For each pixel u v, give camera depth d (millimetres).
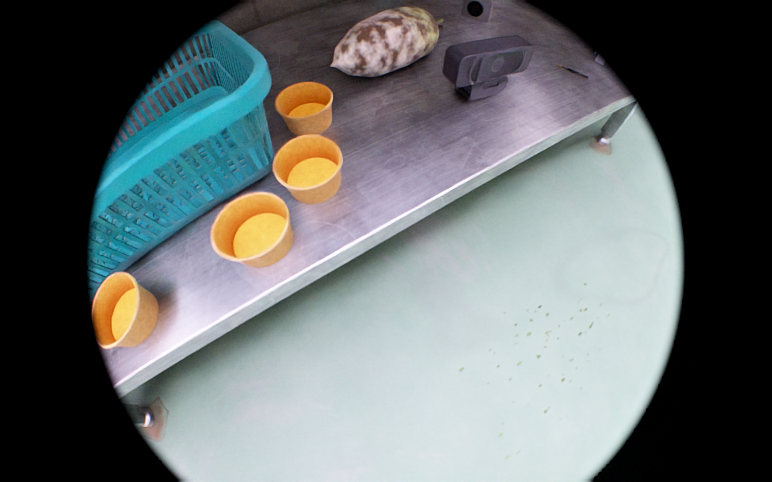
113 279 219
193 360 417
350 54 320
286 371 413
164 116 339
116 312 230
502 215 525
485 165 305
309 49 416
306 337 434
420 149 315
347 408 392
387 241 504
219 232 241
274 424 381
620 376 398
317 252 262
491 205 535
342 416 387
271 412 388
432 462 361
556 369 409
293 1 489
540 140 325
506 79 340
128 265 252
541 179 563
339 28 447
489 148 316
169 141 174
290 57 407
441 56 402
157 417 376
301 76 382
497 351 423
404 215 279
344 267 483
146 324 220
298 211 281
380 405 394
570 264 482
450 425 381
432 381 407
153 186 298
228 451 363
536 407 387
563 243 500
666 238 506
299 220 277
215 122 189
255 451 365
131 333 204
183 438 366
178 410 384
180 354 238
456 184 294
